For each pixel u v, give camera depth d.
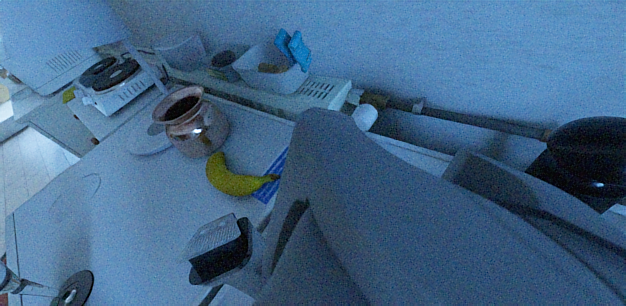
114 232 0.431
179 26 0.733
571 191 0.183
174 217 0.412
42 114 1.102
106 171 0.572
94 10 0.393
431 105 0.389
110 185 0.530
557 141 0.180
